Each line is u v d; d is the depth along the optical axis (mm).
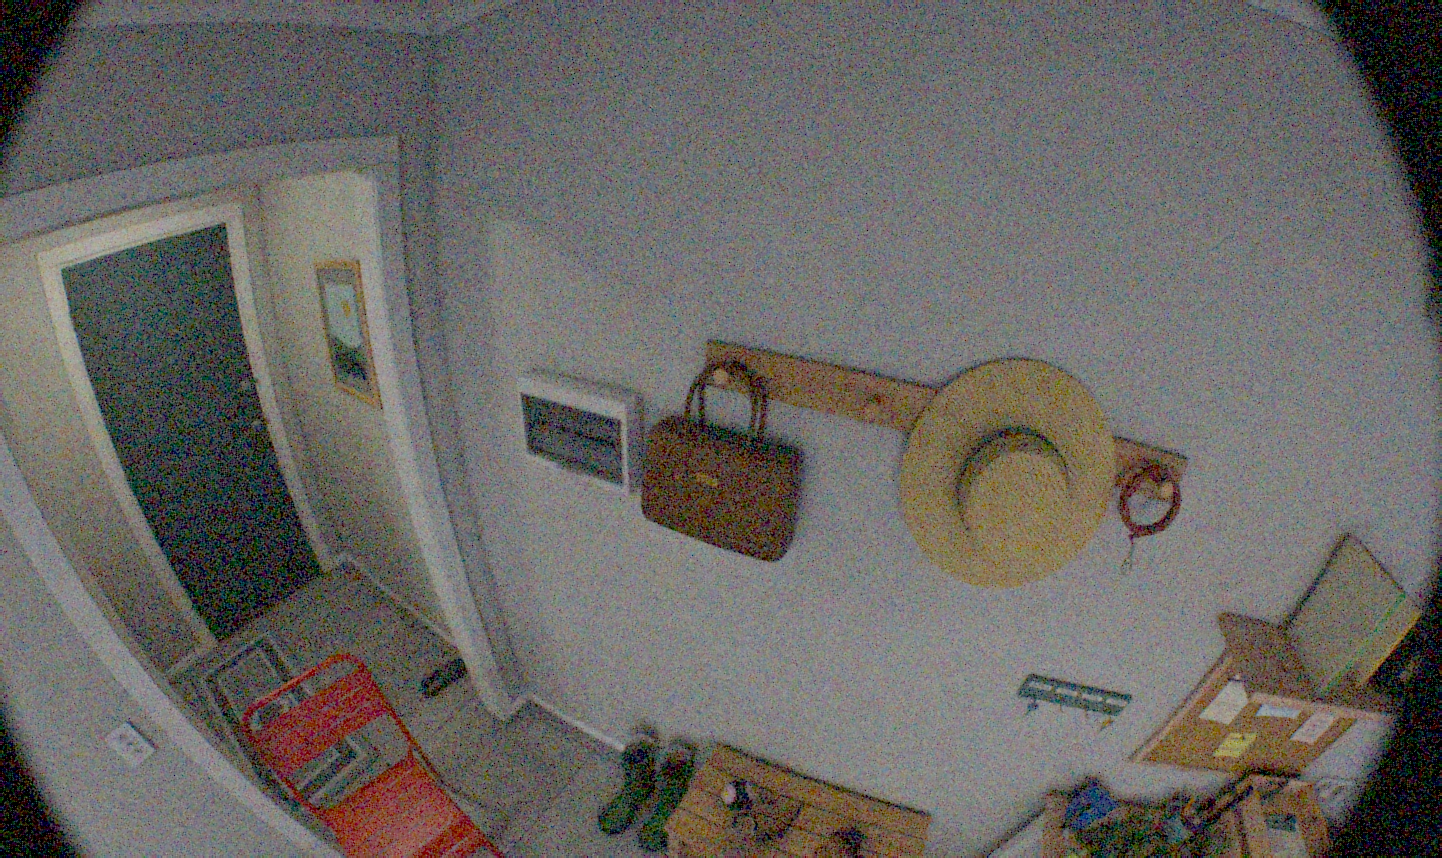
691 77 710
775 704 1214
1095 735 799
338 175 1257
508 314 1104
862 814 1156
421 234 1089
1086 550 701
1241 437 498
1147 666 694
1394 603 261
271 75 598
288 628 2016
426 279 1145
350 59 734
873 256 710
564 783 1604
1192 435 547
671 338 931
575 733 1821
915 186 638
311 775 1358
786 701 1190
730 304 851
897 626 945
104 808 402
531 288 1042
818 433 869
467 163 992
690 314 893
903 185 645
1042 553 681
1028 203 569
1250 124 339
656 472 928
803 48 616
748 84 678
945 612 880
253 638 1883
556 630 1567
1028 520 594
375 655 2008
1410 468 302
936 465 736
